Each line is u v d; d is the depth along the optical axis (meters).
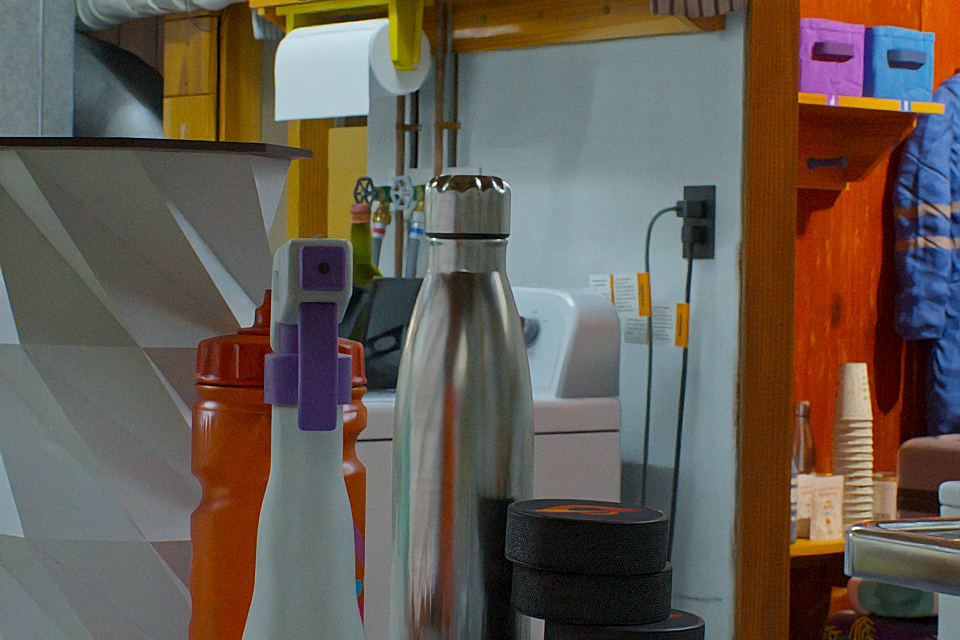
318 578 0.920
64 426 1.078
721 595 3.837
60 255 1.091
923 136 5.165
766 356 3.834
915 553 1.614
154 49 6.173
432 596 1.202
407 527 1.211
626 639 1.148
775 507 3.854
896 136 4.984
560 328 3.796
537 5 4.148
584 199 4.086
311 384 0.898
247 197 1.098
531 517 1.151
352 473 1.024
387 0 4.171
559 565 1.142
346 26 4.266
